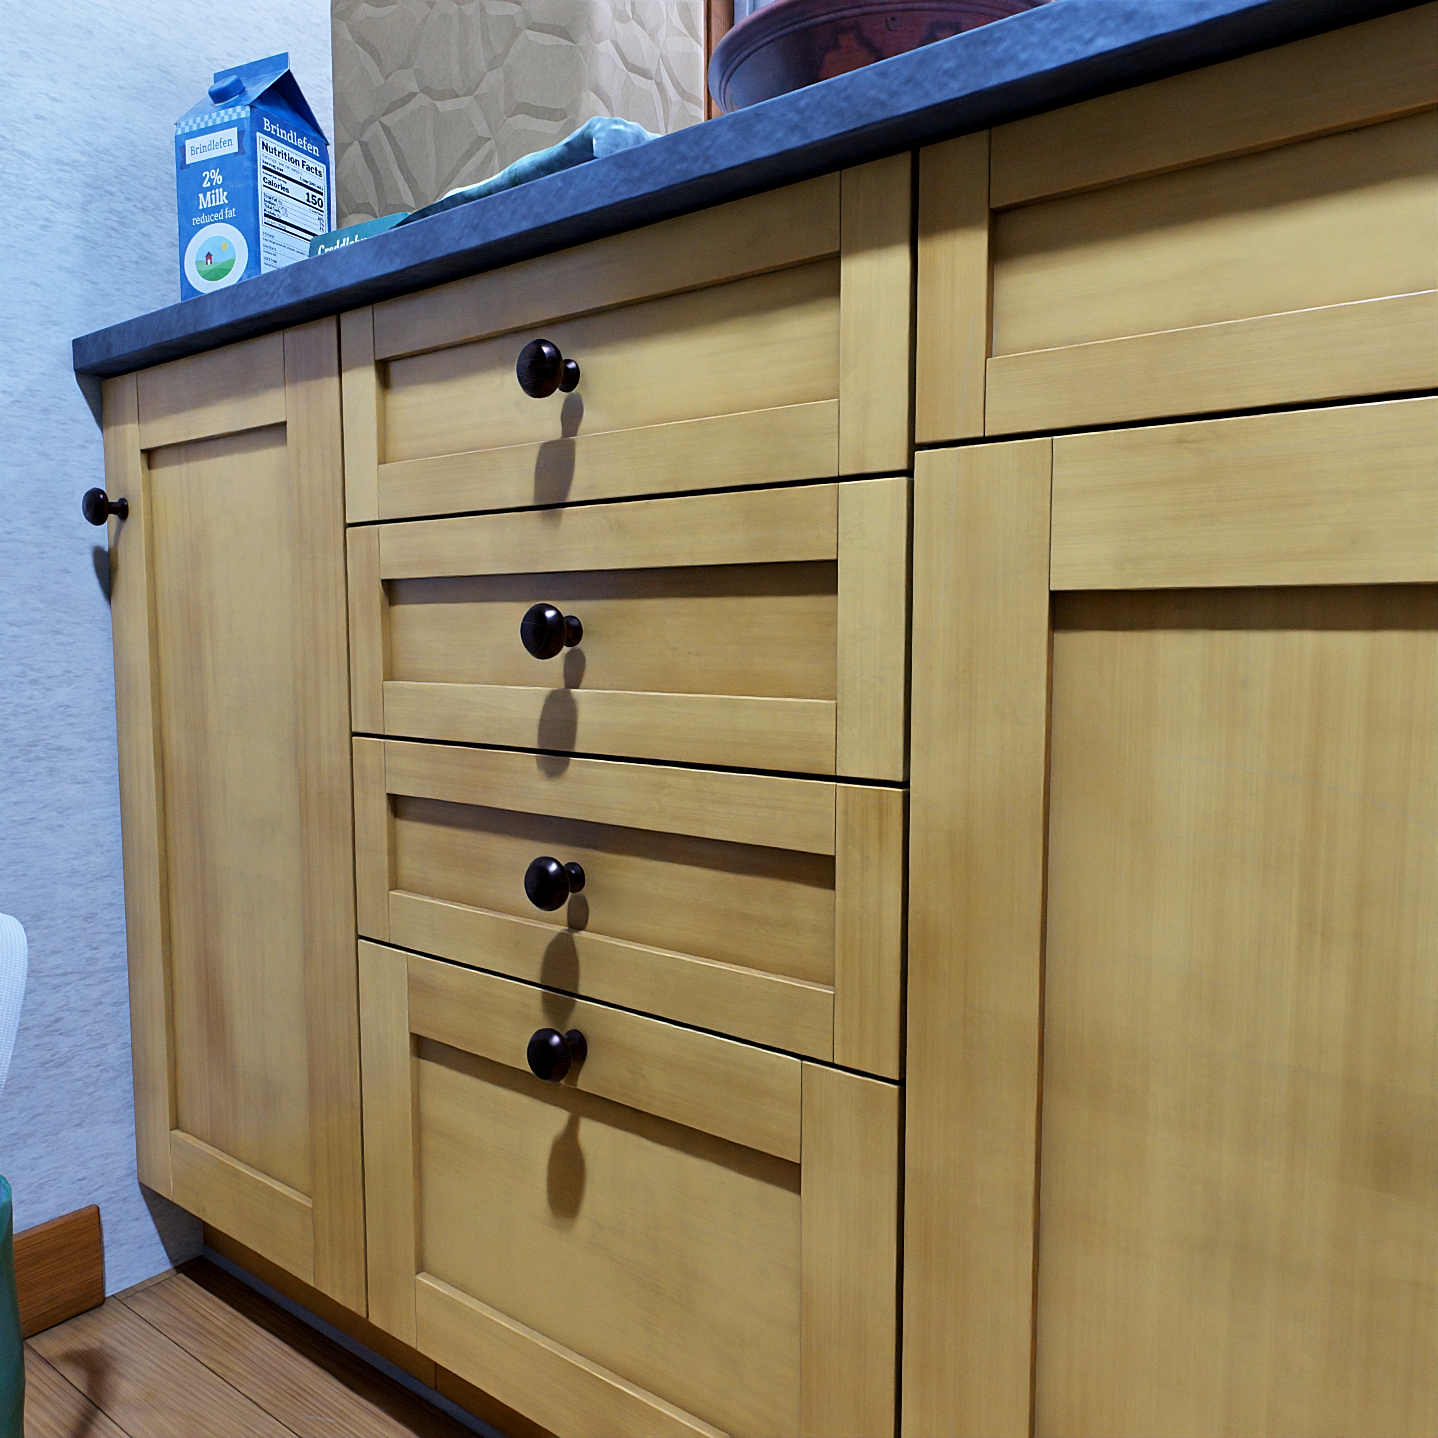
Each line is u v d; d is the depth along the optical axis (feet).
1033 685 1.735
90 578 3.494
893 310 1.834
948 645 1.816
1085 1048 1.751
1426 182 1.409
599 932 2.372
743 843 2.096
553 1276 2.533
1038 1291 1.826
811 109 1.814
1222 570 1.560
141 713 3.457
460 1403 3.077
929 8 1.849
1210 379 1.552
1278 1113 1.588
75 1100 3.540
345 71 3.527
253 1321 3.520
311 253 3.137
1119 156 1.605
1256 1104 1.605
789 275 1.980
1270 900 1.575
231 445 3.098
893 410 1.846
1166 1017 1.673
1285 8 1.415
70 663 3.461
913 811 1.875
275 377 2.904
